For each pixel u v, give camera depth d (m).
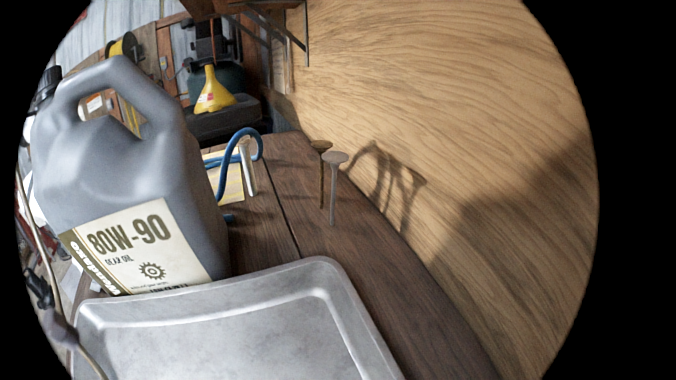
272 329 0.180
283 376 0.141
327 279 0.204
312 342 0.169
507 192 0.113
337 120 0.388
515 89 0.078
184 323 0.176
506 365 0.088
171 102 0.127
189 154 0.158
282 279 0.196
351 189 0.368
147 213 0.123
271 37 0.710
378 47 0.210
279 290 0.202
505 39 0.062
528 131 0.080
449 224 0.188
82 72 0.065
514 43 0.057
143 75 0.106
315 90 0.448
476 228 0.152
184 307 0.173
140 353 0.132
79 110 0.875
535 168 0.081
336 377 0.139
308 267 0.199
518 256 0.104
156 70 1.108
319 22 0.319
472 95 0.121
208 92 0.664
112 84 0.089
